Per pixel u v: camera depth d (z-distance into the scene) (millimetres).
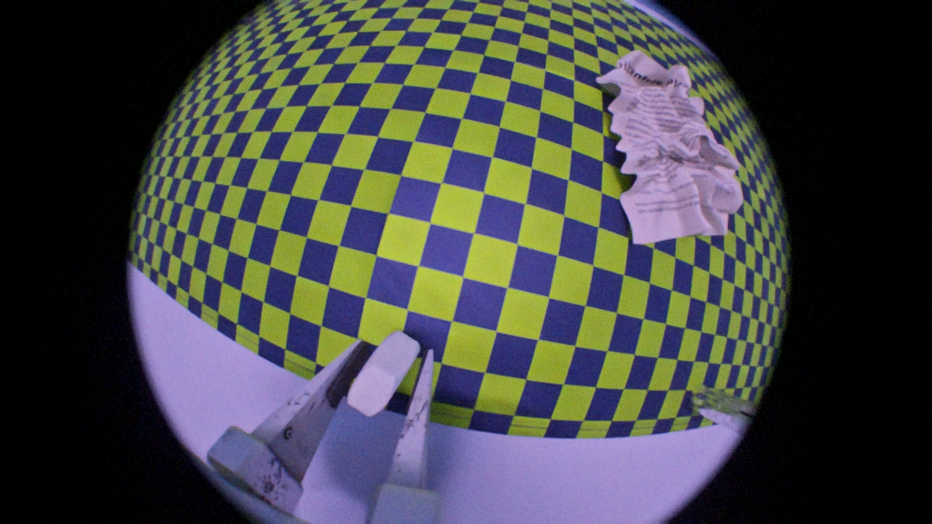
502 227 104
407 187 105
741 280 105
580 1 123
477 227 104
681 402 98
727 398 72
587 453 96
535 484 95
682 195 100
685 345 101
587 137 109
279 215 103
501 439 97
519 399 98
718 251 106
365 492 93
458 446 96
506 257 103
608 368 100
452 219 104
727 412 67
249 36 118
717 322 102
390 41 113
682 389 98
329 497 91
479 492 94
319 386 60
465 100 109
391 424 97
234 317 98
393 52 112
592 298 102
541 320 101
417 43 113
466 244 103
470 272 102
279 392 97
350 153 106
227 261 101
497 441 97
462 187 105
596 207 106
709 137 85
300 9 120
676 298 103
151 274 98
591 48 116
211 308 98
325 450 94
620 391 99
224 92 111
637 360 100
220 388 95
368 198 104
